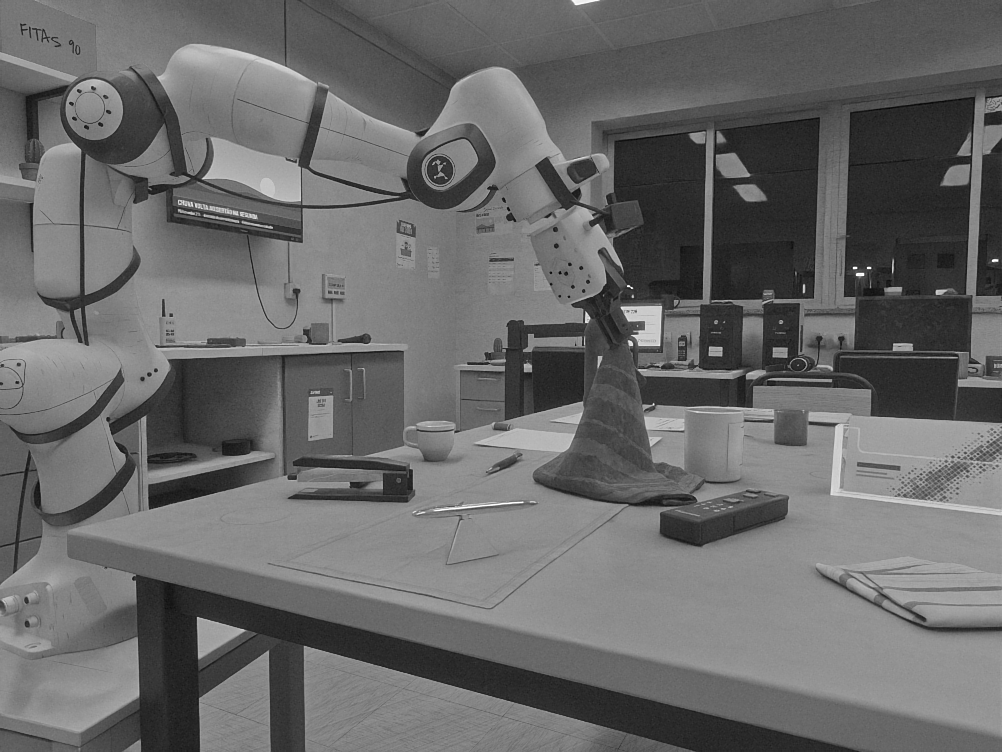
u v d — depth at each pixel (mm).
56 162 854
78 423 844
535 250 897
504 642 489
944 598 517
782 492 895
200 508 803
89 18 2584
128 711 754
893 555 644
